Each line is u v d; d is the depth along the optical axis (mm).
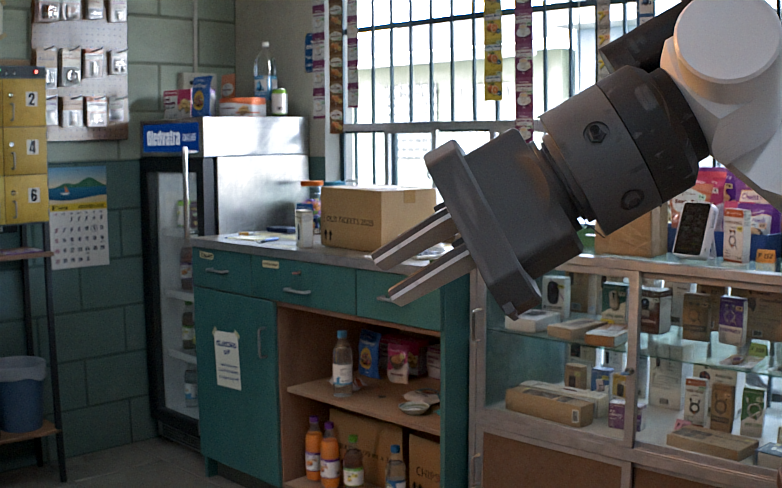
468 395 2644
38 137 3232
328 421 3085
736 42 512
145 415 3928
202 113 3540
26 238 3457
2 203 3153
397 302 611
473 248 575
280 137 3682
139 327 3882
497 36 2975
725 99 527
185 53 3941
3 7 3342
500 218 576
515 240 570
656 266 2156
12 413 3285
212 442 3414
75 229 3638
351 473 2997
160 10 3834
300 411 3180
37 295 3542
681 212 2184
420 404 2852
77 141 3618
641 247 2227
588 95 566
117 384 3823
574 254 591
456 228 619
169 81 3896
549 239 563
